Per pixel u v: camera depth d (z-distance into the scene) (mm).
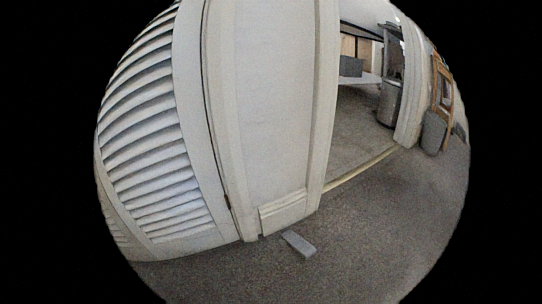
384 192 696
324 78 357
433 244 395
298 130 421
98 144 154
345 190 720
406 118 907
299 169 493
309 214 621
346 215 617
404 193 677
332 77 368
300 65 334
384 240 504
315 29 297
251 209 451
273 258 489
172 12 144
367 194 695
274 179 463
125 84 175
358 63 1508
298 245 506
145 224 327
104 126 161
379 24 993
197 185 358
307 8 260
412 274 326
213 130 316
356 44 1952
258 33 257
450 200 558
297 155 461
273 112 363
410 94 814
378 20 1036
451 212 484
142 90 210
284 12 249
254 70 296
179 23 169
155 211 322
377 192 699
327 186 738
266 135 383
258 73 303
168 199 340
